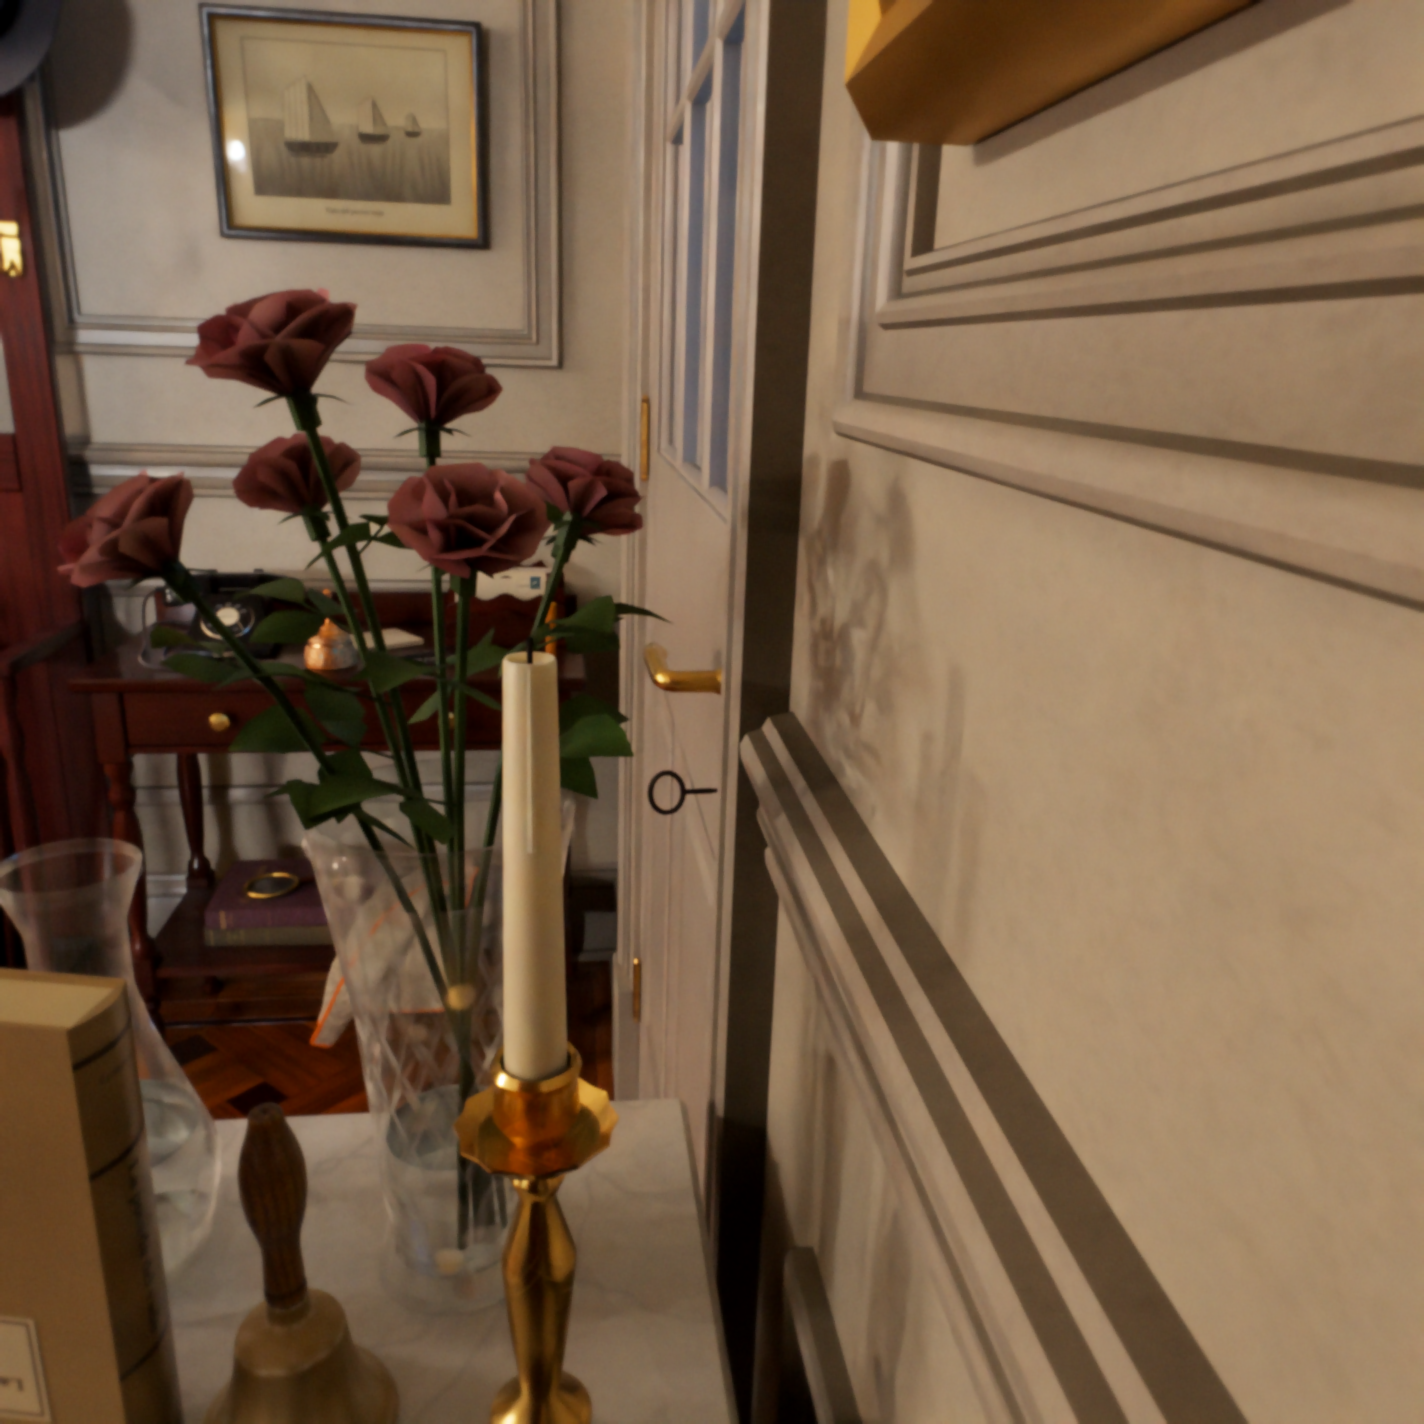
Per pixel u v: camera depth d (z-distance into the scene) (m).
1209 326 0.209
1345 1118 0.186
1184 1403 0.219
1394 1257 0.175
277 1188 0.446
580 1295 0.570
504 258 2.102
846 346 0.448
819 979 0.520
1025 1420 0.276
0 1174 0.416
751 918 0.681
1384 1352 0.177
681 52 1.433
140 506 0.415
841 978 0.406
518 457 2.192
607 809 2.444
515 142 2.048
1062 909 0.291
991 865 0.340
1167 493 0.206
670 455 1.456
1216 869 0.222
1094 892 0.274
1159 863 0.244
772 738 0.610
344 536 0.424
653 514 1.617
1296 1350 0.199
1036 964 0.308
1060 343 0.272
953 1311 0.341
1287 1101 0.201
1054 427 0.269
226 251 2.042
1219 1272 0.222
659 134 1.483
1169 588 0.239
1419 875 0.169
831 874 0.459
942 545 0.382
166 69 1.950
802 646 0.608
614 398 2.198
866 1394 0.486
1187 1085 0.233
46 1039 0.396
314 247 2.058
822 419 0.558
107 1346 0.435
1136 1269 0.249
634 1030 1.977
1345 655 0.185
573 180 2.078
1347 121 0.184
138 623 2.212
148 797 2.302
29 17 1.766
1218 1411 0.216
